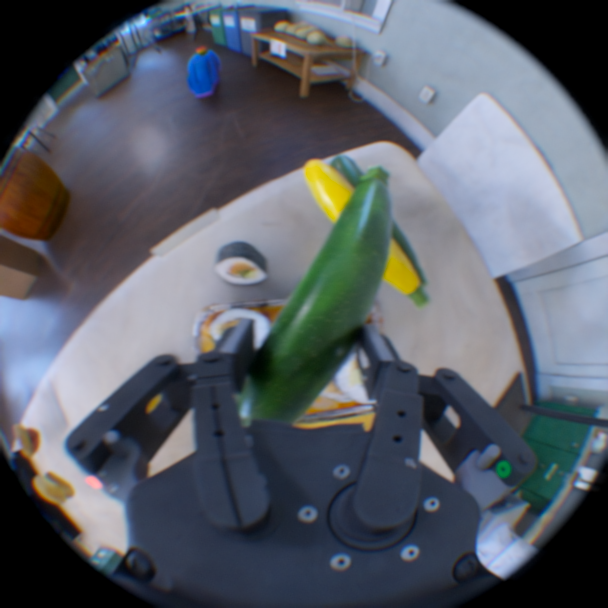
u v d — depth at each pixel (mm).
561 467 410
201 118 1126
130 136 1066
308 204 325
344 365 201
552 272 804
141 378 62
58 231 931
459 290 337
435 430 72
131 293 286
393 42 630
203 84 1010
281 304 274
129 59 1247
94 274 955
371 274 121
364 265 119
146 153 1063
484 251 1131
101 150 1030
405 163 356
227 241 308
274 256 312
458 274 340
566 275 692
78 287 931
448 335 326
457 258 343
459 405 61
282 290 309
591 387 524
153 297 290
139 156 1056
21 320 791
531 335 1165
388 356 91
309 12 654
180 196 1054
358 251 120
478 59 342
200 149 1096
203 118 1127
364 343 112
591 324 547
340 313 109
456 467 54
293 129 1165
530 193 654
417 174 355
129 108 1096
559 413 196
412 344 318
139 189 1034
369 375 98
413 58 665
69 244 942
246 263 257
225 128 1128
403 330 319
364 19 515
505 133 570
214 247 306
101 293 952
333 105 1229
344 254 119
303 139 1161
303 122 1180
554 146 365
